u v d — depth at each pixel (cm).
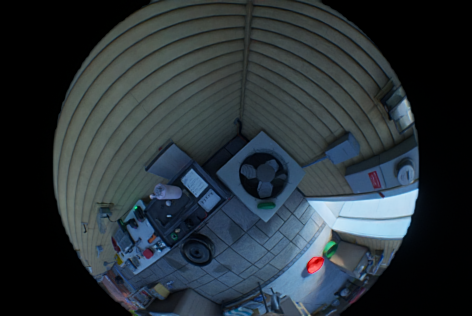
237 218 152.2
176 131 77.7
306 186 136.7
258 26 31.0
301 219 150.4
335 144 57.1
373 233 44.2
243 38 44.3
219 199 83.2
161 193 59.4
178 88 51.0
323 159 77.0
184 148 102.9
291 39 29.8
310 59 33.5
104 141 30.4
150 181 91.5
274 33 31.8
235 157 101.9
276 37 33.8
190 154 120.7
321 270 113.1
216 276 121.6
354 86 24.6
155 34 14.4
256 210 89.8
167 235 73.2
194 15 14.5
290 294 99.1
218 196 82.7
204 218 78.1
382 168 24.7
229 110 112.9
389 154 18.9
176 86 49.1
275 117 97.9
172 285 104.3
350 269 49.4
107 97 19.7
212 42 36.7
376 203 69.3
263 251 137.2
